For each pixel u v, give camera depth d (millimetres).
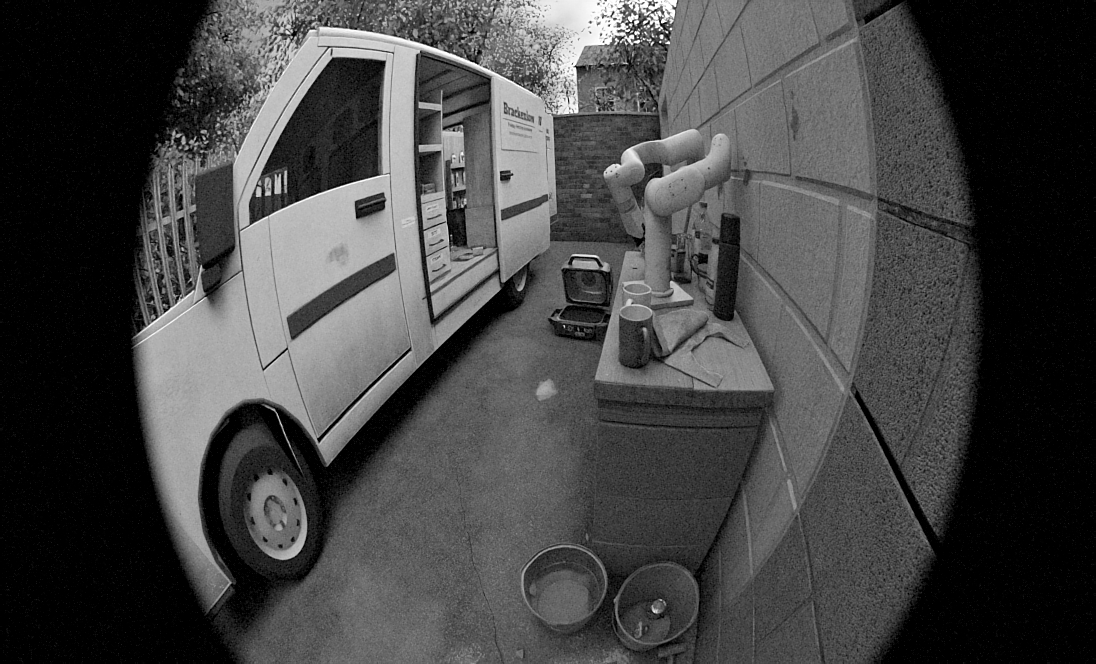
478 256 2389
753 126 630
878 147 112
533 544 1051
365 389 1196
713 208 1281
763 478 523
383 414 1725
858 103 129
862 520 112
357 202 1073
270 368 606
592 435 1599
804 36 208
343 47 702
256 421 514
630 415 668
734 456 614
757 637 242
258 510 394
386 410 1765
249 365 486
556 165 5444
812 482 292
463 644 619
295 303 759
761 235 676
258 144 413
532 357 2337
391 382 1390
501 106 2250
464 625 694
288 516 566
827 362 316
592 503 1221
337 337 1017
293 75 476
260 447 492
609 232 5554
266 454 520
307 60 520
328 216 908
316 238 854
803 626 131
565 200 5607
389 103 1145
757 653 207
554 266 4404
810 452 325
